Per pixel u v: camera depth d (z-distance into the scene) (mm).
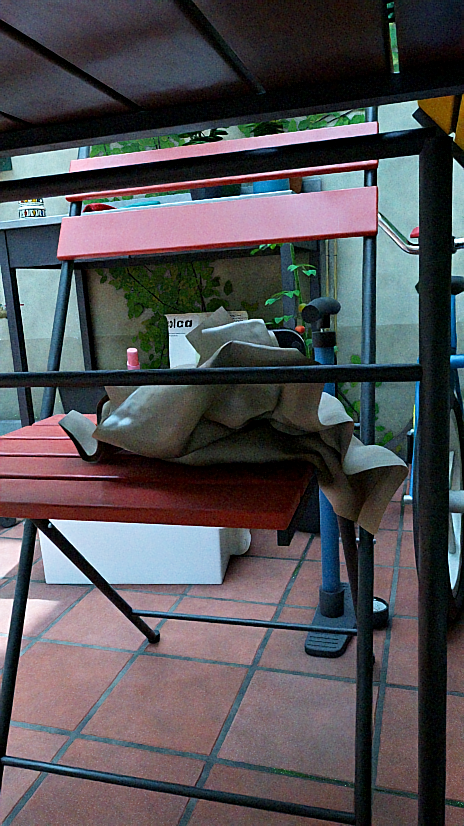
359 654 613
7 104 370
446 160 337
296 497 410
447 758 768
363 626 617
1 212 2286
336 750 792
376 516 417
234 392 439
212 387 420
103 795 743
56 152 2172
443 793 421
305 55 321
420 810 429
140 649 1045
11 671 704
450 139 337
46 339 2343
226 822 695
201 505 398
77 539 1275
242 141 792
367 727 594
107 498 423
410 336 1950
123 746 822
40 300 2315
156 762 791
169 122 396
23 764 675
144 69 327
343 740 809
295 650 1015
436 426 366
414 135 339
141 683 953
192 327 1904
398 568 1282
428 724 409
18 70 317
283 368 390
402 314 1943
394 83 355
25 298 2332
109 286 2220
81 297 2221
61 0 246
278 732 831
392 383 1997
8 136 429
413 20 285
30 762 675
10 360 2410
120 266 2156
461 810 692
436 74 349
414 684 912
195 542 1244
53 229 1756
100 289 2233
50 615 1176
